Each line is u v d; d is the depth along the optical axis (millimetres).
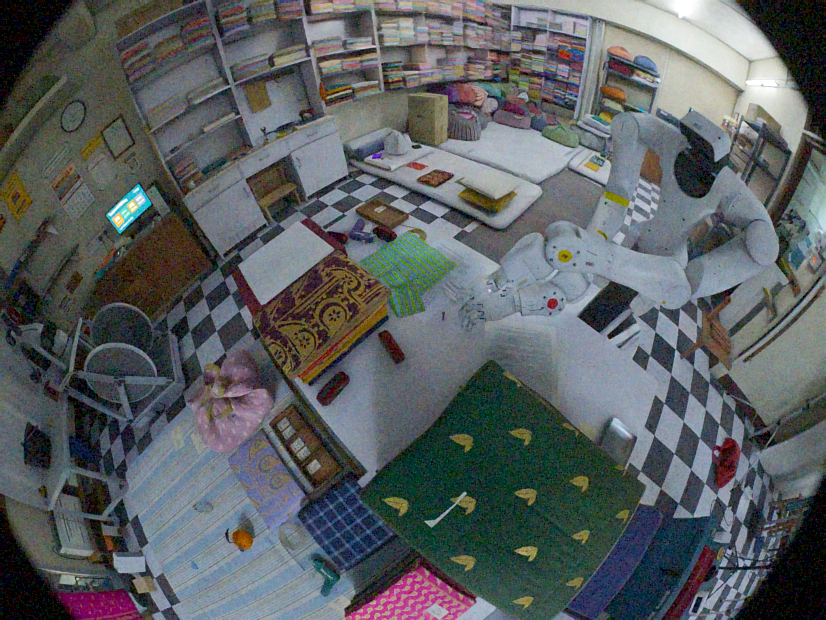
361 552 529
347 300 613
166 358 1360
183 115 1286
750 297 771
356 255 886
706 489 576
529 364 610
